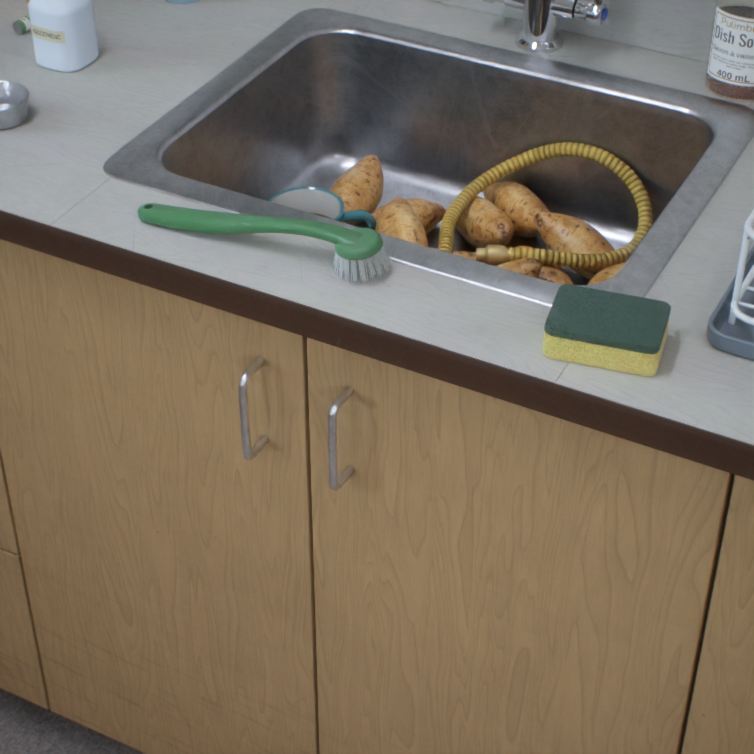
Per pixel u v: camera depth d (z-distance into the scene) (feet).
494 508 4.662
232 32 5.794
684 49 5.628
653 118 5.418
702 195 4.883
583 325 4.173
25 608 6.234
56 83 5.470
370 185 5.736
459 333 4.320
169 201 4.856
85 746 6.869
